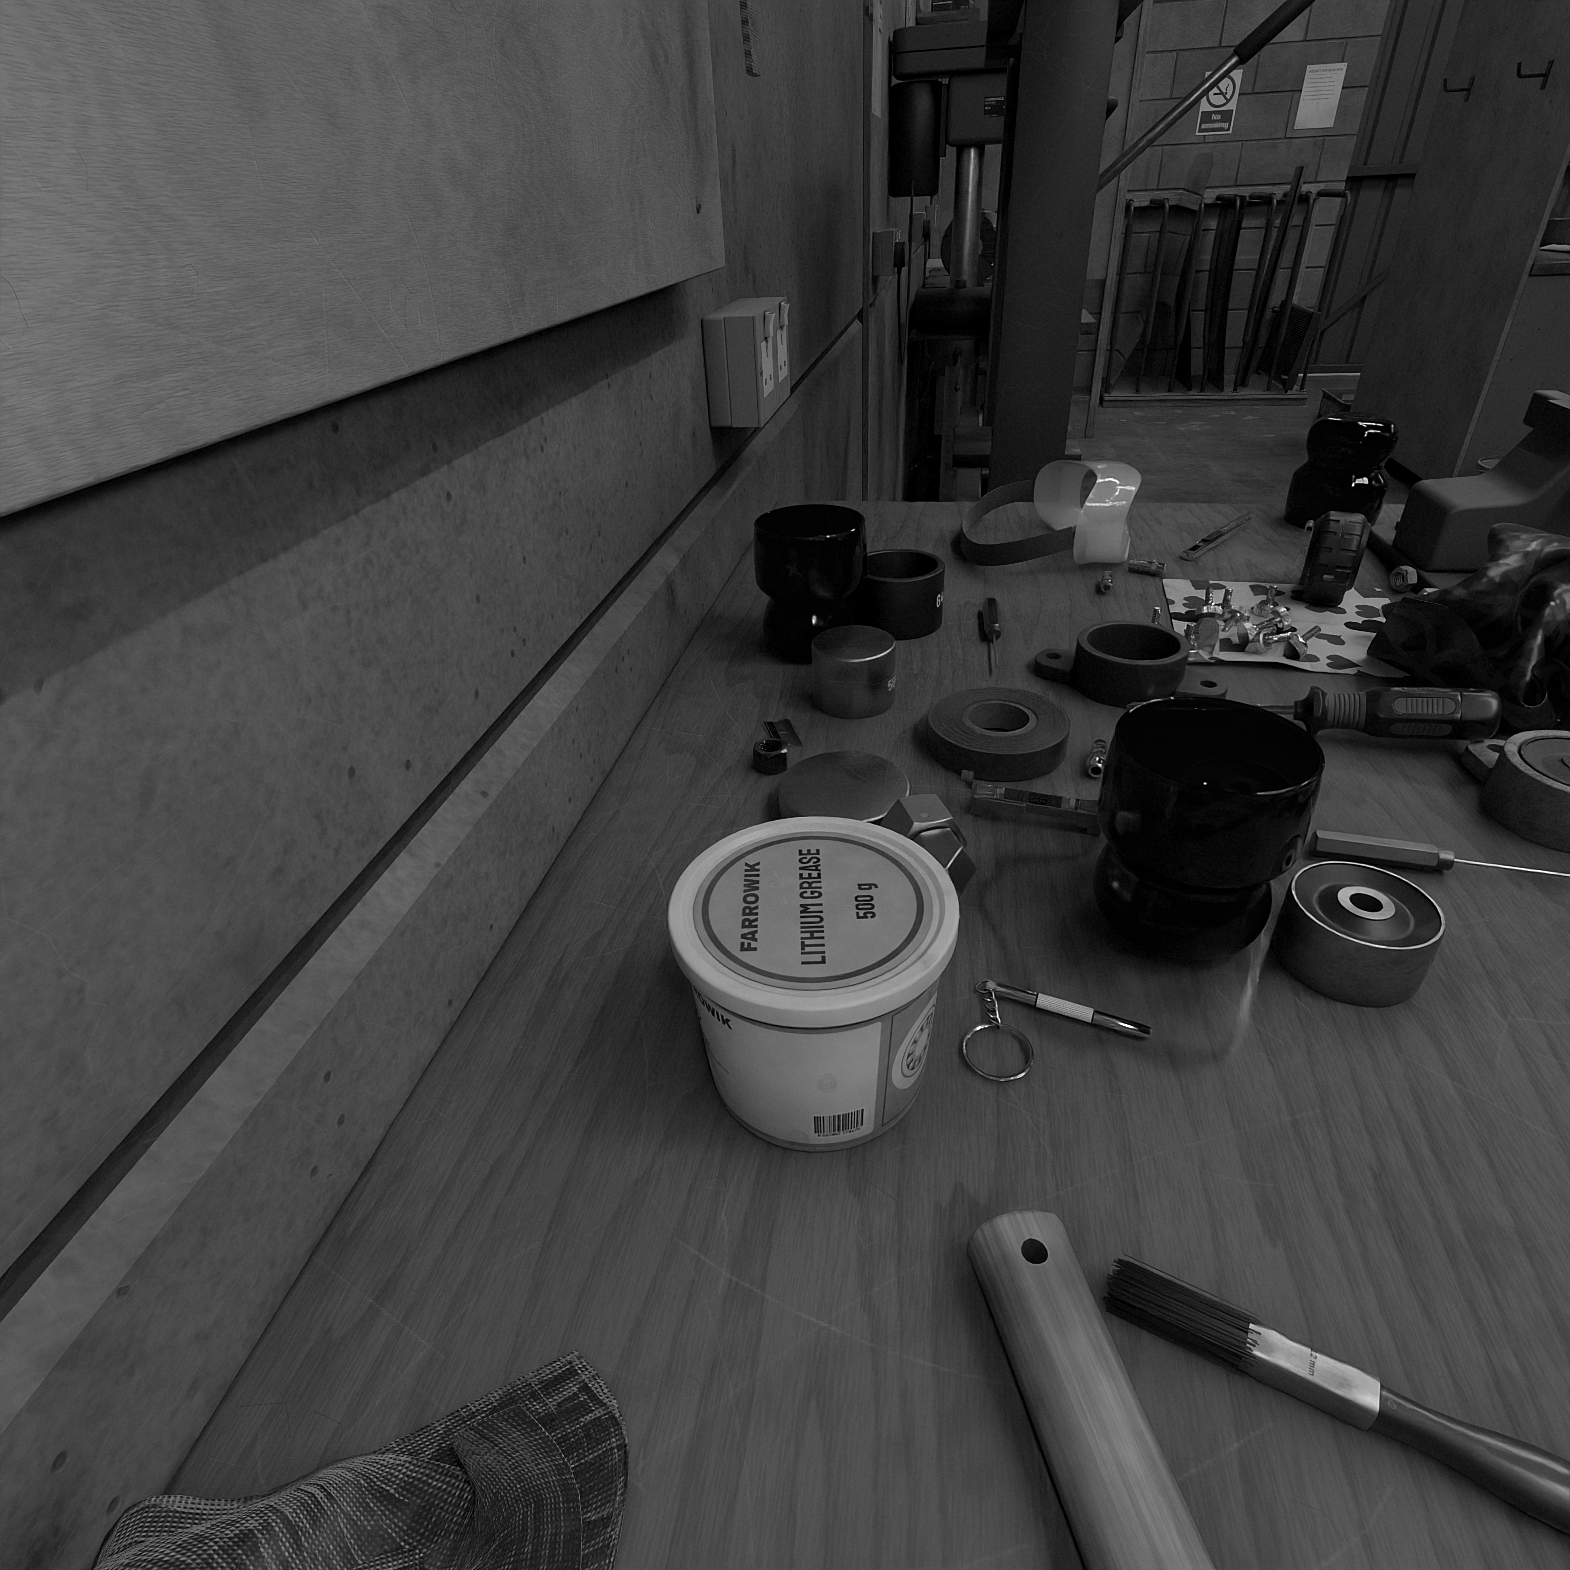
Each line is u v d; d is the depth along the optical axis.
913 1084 0.347
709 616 0.785
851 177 1.598
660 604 0.680
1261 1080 0.362
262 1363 0.289
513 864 0.467
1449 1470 0.252
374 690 0.345
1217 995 0.400
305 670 0.307
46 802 0.220
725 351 0.748
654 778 0.570
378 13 0.269
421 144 0.294
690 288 0.708
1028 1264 0.280
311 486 0.304
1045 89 0.946
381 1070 0.363
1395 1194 0.320
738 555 0.919
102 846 0.236
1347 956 0.381
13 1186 0.218
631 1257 0.312
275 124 0.232
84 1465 0.241
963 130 2.154
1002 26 1.087
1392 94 5.412
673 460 0.691
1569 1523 0.234
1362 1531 0.241
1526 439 0.756
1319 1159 0.332
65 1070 0.229
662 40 0.510
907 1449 0.261
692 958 0.308
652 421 0.638
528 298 0.372
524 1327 0.294
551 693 0.518
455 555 0.395
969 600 0.789
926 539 0.930
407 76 0.285
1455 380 3.618
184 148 0.206
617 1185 0.335
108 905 0.238
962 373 2.469
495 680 0.437
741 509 0.920
